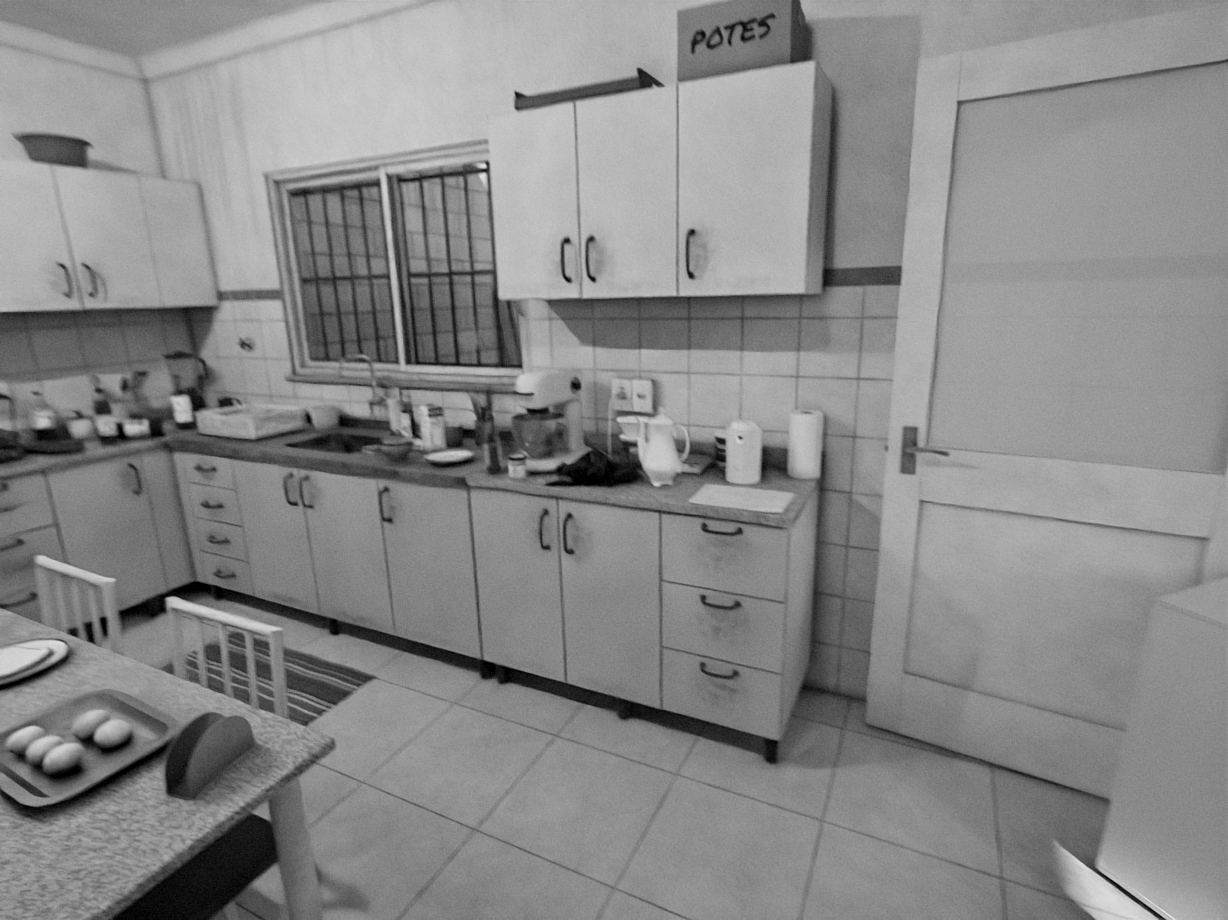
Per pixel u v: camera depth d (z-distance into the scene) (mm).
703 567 2007
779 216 1883
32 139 2829
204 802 991
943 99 1764
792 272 1902
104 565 2944
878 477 2218
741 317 2300
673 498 2031
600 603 2213
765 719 2033
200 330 3662
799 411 2219
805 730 2267
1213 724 1434
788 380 2278
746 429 2129
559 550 2242
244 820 1331
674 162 1980
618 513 2099
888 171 1998
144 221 3165
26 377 3047
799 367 2251
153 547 3125
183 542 3250
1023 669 1983
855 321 2137
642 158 2021
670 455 2125
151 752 1104
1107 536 1794
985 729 2069
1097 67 1584
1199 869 1481
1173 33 1502
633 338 2502
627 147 2034
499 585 2399
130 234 3116
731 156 1903
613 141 2050
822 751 2162
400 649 2852
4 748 1118
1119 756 1884
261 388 3544
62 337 3159
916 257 1882
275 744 1116
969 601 2023
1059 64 1621
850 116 2009
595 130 2067
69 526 2810
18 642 1476
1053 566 1880
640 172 2034
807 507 2110
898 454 2027
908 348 1946
